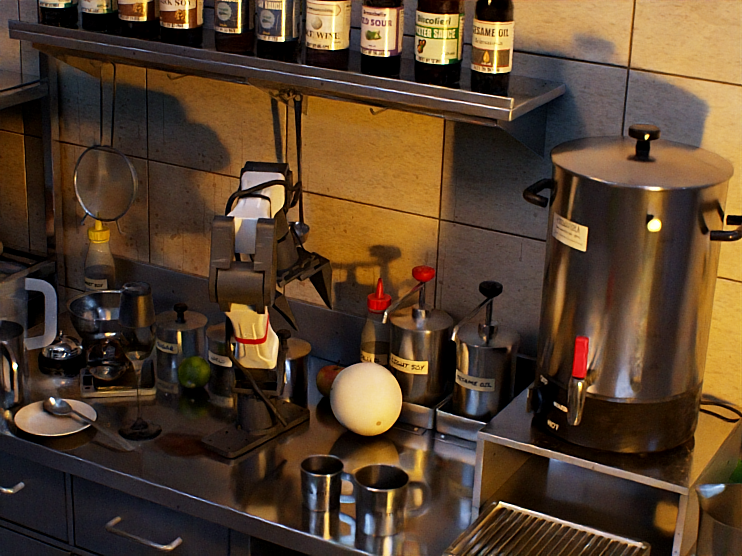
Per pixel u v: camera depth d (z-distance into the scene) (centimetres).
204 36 248.2
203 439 229.9
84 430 233.8
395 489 203.5
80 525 234.4
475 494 214.4
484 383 231.4
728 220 199.9
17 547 244.0
